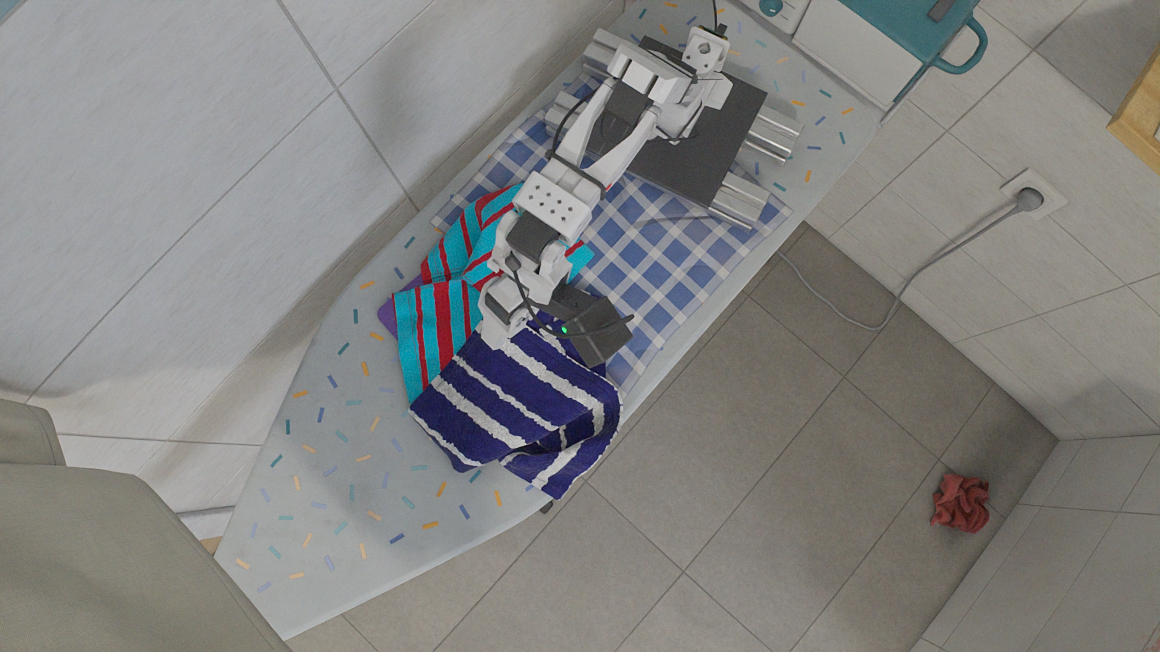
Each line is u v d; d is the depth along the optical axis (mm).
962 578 1518
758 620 1500
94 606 378
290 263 708
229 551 695
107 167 431
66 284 468
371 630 1489
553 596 1510
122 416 642
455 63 691
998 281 1317
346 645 1481
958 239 1313
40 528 388
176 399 706
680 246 772
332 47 531
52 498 414
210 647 457
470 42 685
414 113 697
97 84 382
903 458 1580
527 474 708
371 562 695
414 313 746
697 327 752
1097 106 857
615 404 714
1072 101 883
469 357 720
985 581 1435
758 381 1619
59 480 433
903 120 1173
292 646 1478
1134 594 1028
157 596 446
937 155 1177
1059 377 1398
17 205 389
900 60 751
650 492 1561
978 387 1618
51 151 385
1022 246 1187
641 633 1493
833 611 1504
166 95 431
